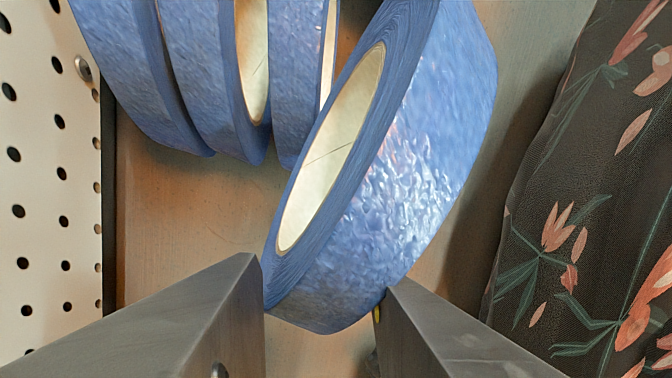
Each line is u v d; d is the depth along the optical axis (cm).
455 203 29.7
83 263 17.6
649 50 16.5
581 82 21.0
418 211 7.3
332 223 7.1
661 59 15.4
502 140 29.1
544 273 22.9
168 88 14.7
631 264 16.2
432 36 5.9
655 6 17.3
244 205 24.5
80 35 14.8
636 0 18.7
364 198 6.6
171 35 12.7
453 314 7.2
